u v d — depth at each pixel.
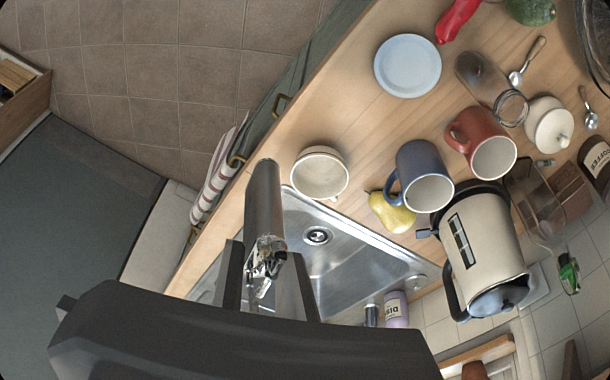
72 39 1.163
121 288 0.067
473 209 0.498
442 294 0.766
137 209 1.539
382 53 0.385
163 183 1.751
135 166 1.689
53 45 1.168
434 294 0.791
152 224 1.542
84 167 1.453
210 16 1.148
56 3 0.999
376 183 0.557
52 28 1.096
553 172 0.499
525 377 0.435
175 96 1.422
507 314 0.559
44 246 1.070
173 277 0.847
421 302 0.817
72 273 1.105
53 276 1.029
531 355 0.448
